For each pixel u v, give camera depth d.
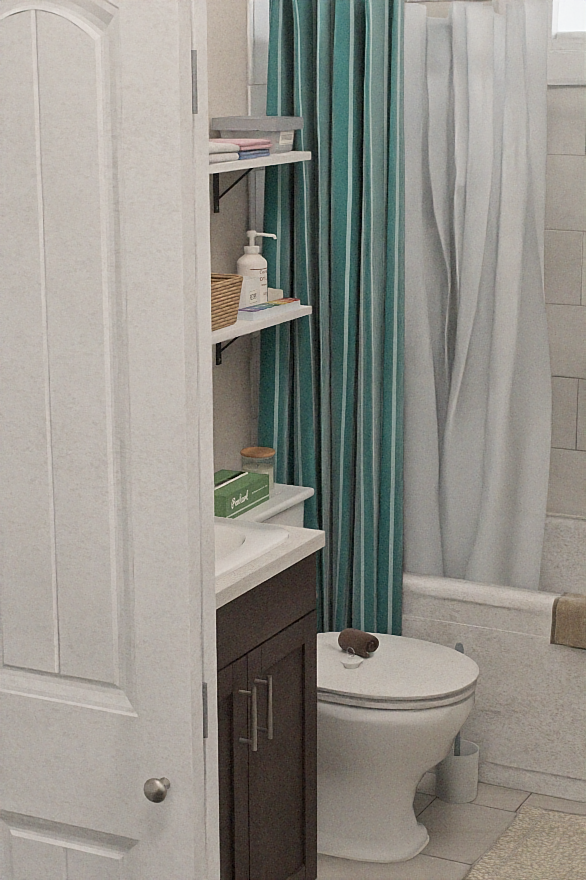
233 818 3.277
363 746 3.836
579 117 4.663
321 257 4.105
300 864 3.580
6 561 2.178
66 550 2.134
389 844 3.958
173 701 2.103
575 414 4.839
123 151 1.977
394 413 4.186
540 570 4.884
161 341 2.006
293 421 4.327
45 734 2.201
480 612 4.264
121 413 2.058
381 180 4.053
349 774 3.937
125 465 2.068
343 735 3.840
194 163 1.979
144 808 2.156
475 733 4.335
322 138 4.045
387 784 3.928
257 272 4.085
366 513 4.173
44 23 1.994
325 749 3.898
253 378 4.303
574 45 4.730
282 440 4.253
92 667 2.153
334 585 4.303
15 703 2.212
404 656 3.969
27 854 2.262
